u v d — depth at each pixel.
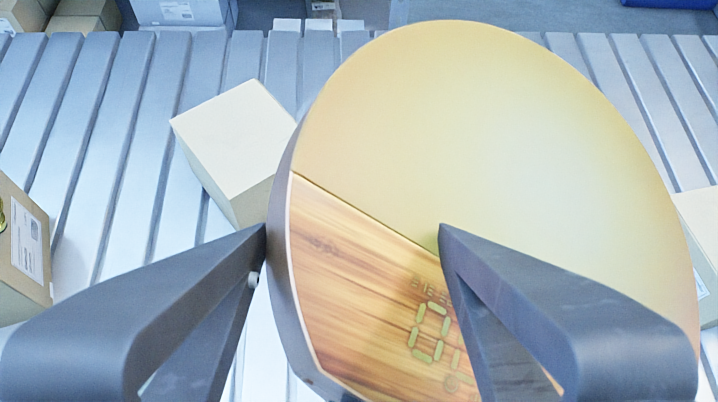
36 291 0.412
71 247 0.466
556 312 0.081
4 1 0.988
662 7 2.154
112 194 0.501
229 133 0.438
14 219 0.410
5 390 0.069
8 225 0.397
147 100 0.566
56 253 0.475
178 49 0.611
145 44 0.614
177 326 0.087
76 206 0.489
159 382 0.106
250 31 0.634
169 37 0.622
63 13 1.101
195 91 0.576
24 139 0.529
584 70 0.624
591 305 0.083
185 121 0.443
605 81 0.616
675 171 0.546
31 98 0.560
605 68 0.628
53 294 0.441
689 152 0.562
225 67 0.615
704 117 0.592
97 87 0.573
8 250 0.386
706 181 0.541
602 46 0.650
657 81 0.621
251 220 0.450
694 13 2.152
